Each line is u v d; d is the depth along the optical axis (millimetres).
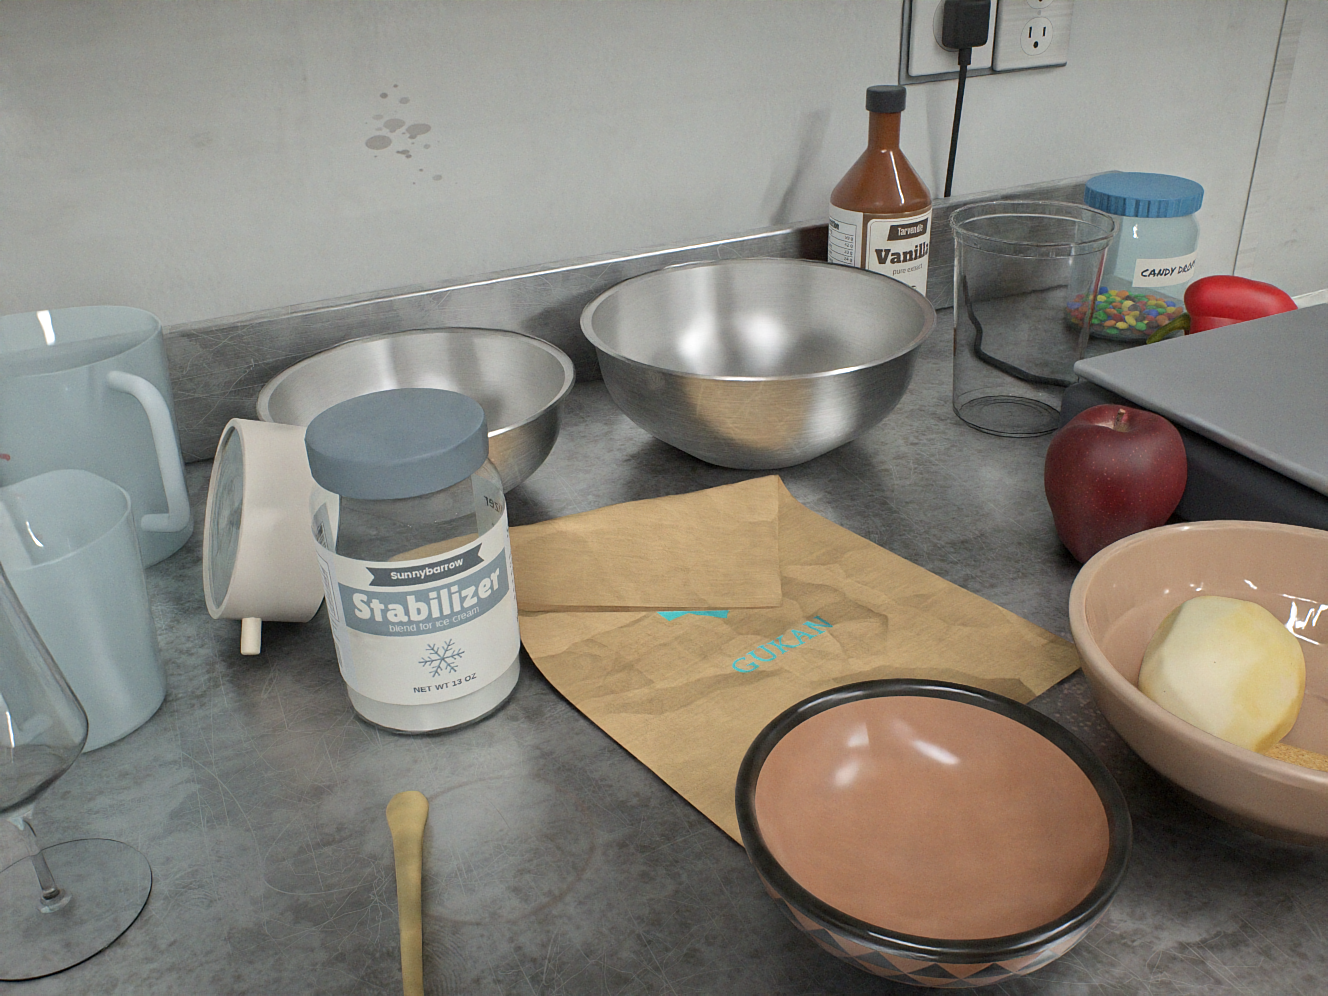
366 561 532
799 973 450
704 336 933
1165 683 494
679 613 666
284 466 613
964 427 870
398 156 862
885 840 476
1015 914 433
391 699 570
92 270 808
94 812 540
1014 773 485
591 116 911
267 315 841
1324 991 434
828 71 980
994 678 603
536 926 474
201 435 854
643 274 903
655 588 685
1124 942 457
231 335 833
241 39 787
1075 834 451
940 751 501
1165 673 495
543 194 921
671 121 940
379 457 516
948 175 1057
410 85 845
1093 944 457
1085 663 508
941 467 815
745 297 932
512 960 460
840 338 912
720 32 926
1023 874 451
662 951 461
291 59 805
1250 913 467
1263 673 491
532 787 546
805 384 725
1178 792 502
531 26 863
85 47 751
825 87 985
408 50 834
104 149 780
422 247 899
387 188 869
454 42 845
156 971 460
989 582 685
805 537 735
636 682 611
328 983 453
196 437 853
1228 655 492
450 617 552
